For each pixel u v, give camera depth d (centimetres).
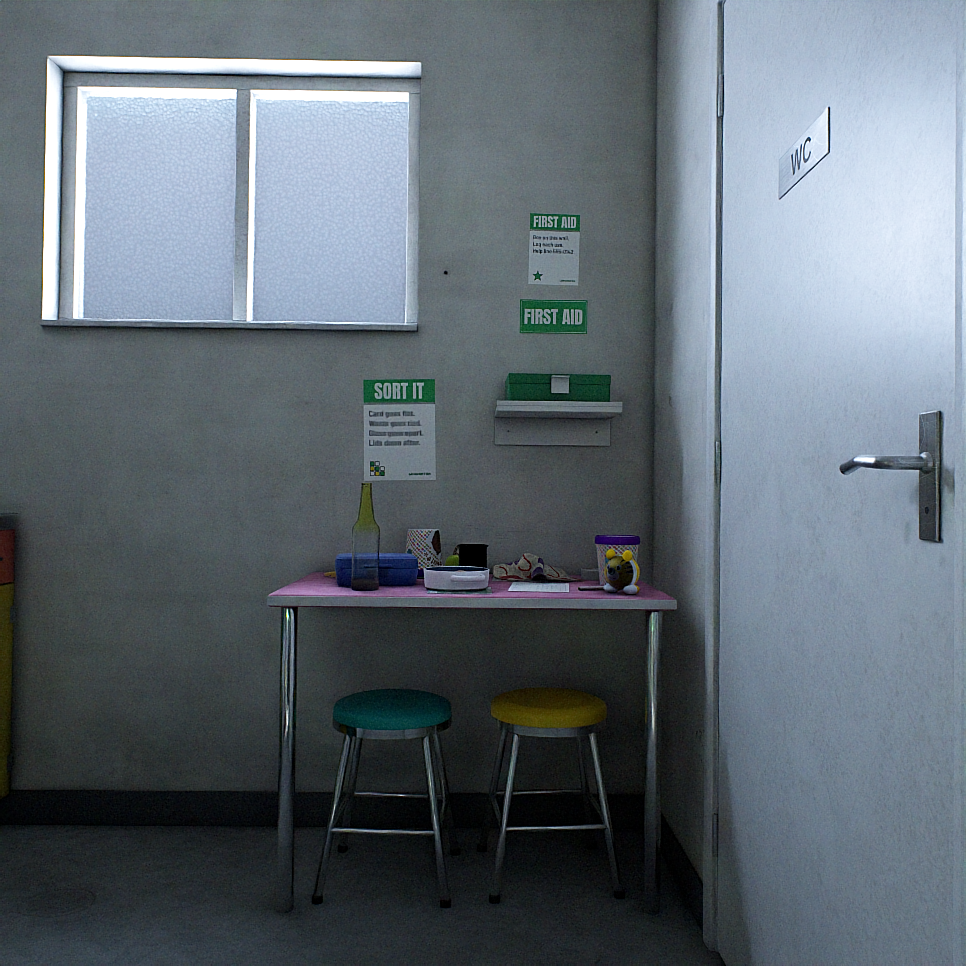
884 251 117.2
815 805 138.3
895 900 112.0
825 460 136.0
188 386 263.5
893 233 114.7
